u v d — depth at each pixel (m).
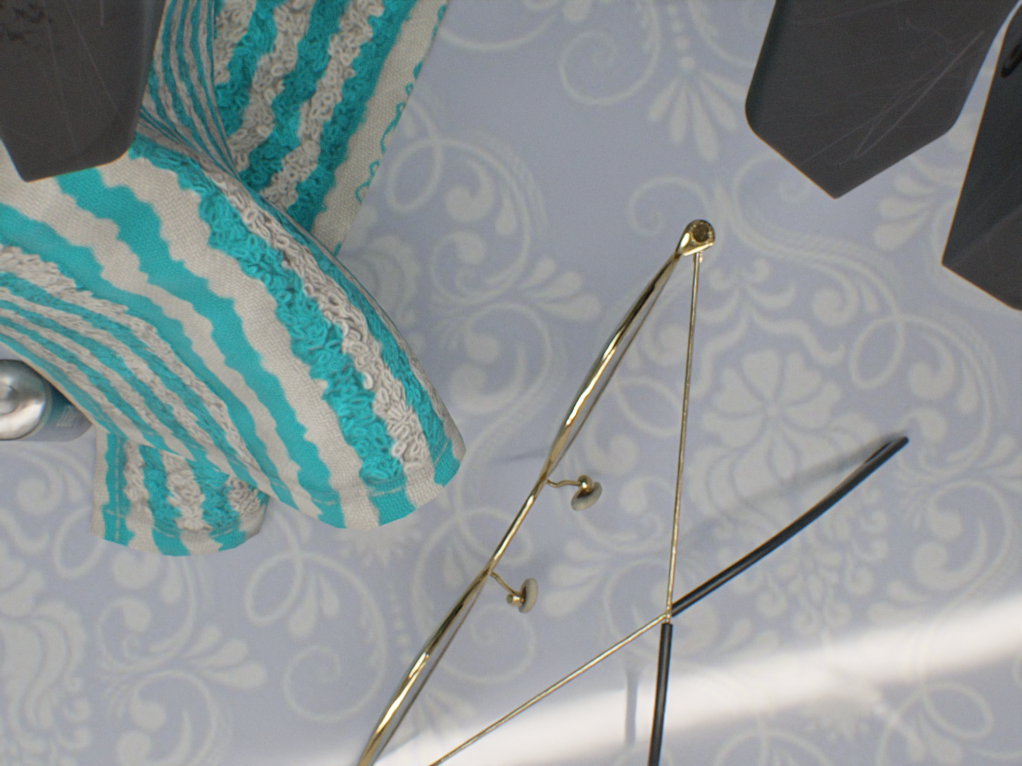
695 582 0.408
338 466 0.321
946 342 0.411
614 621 0.408
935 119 0.241
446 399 0.410
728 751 0.407
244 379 0.315
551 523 0.409
